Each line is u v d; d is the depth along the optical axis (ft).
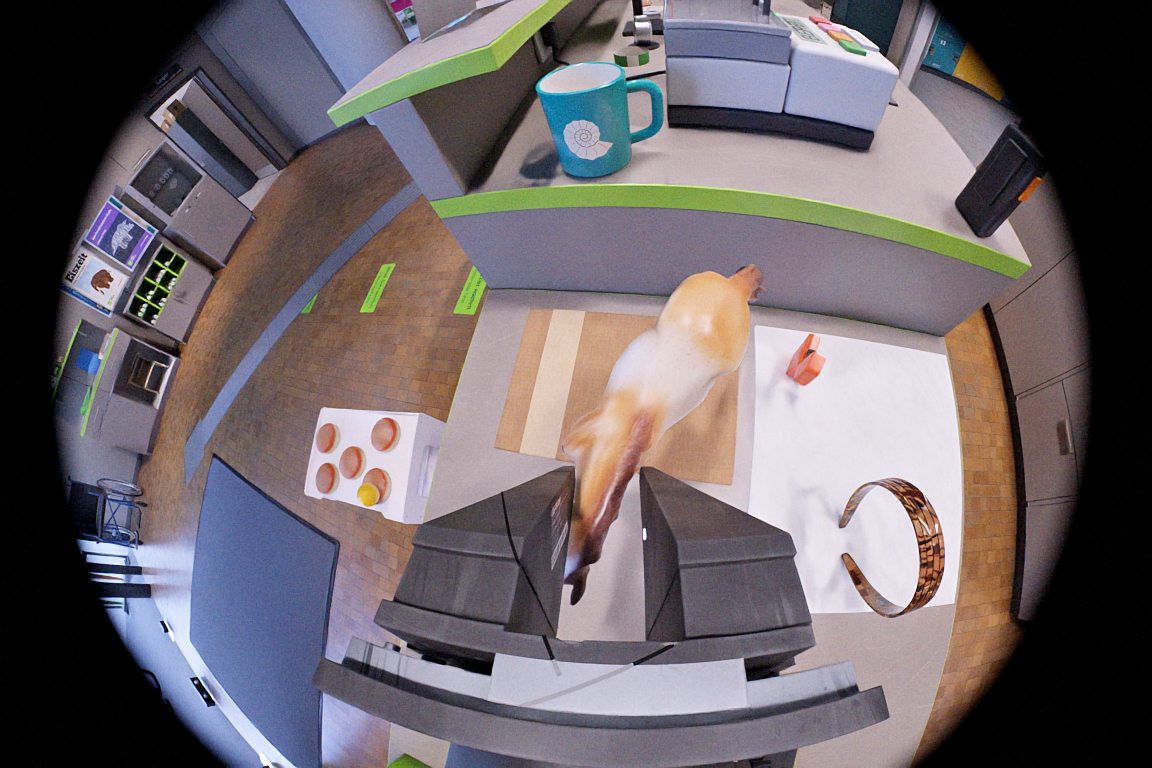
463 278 5.203
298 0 4.525
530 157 1.121
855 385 1.152
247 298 7.378
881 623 0.791
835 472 1.061
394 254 5.931
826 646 0.828
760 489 1.116
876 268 0.940
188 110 7.503
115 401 5.211
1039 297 1.863
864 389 1.136
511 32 0.636
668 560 0.219
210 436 5.690
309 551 4.021
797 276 1.137
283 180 10.908
